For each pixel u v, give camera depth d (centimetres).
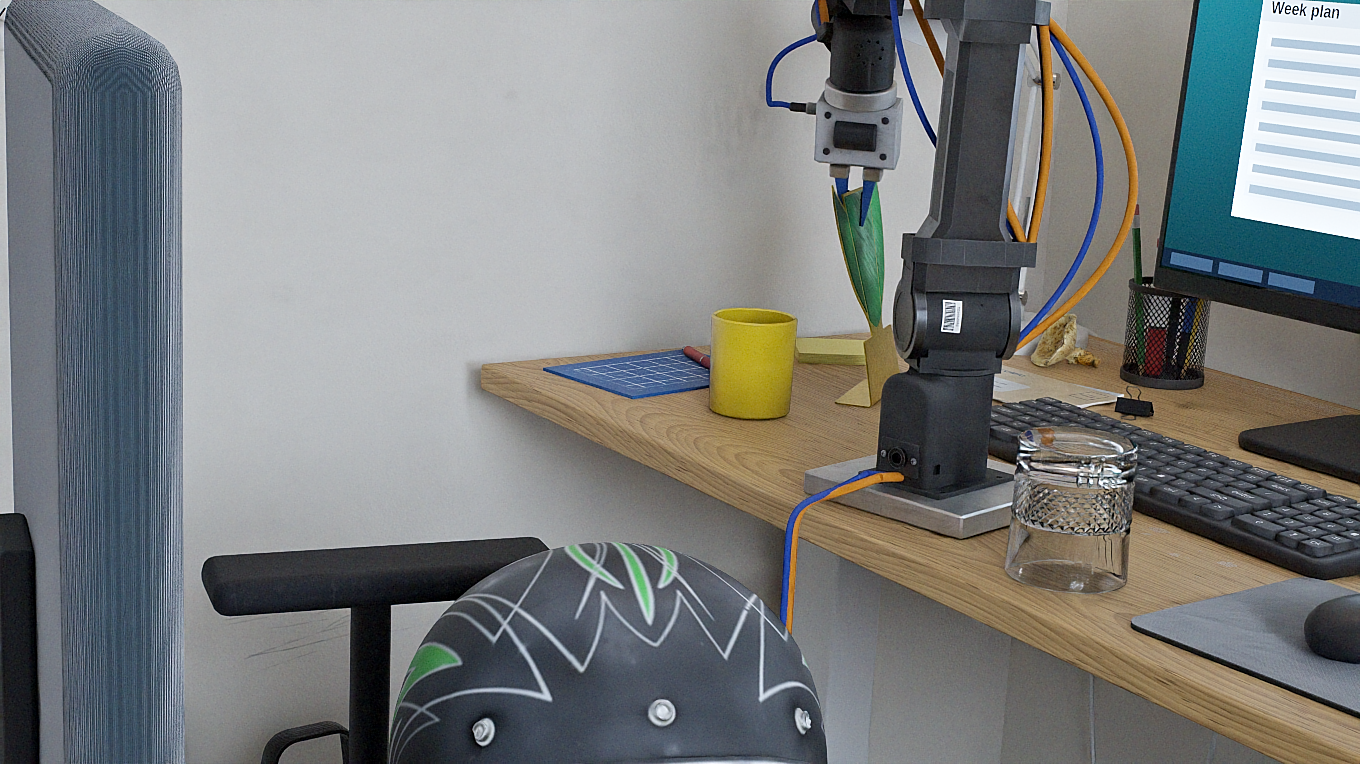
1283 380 210.2
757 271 216.7
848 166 184.1
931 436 149.6
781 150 215.1
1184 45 218.0
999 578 138.2
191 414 185.8
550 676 106.1
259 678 195.2
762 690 108.6
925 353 151.6
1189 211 187.7
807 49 214.1
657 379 190.9
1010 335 151.0
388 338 195.0
